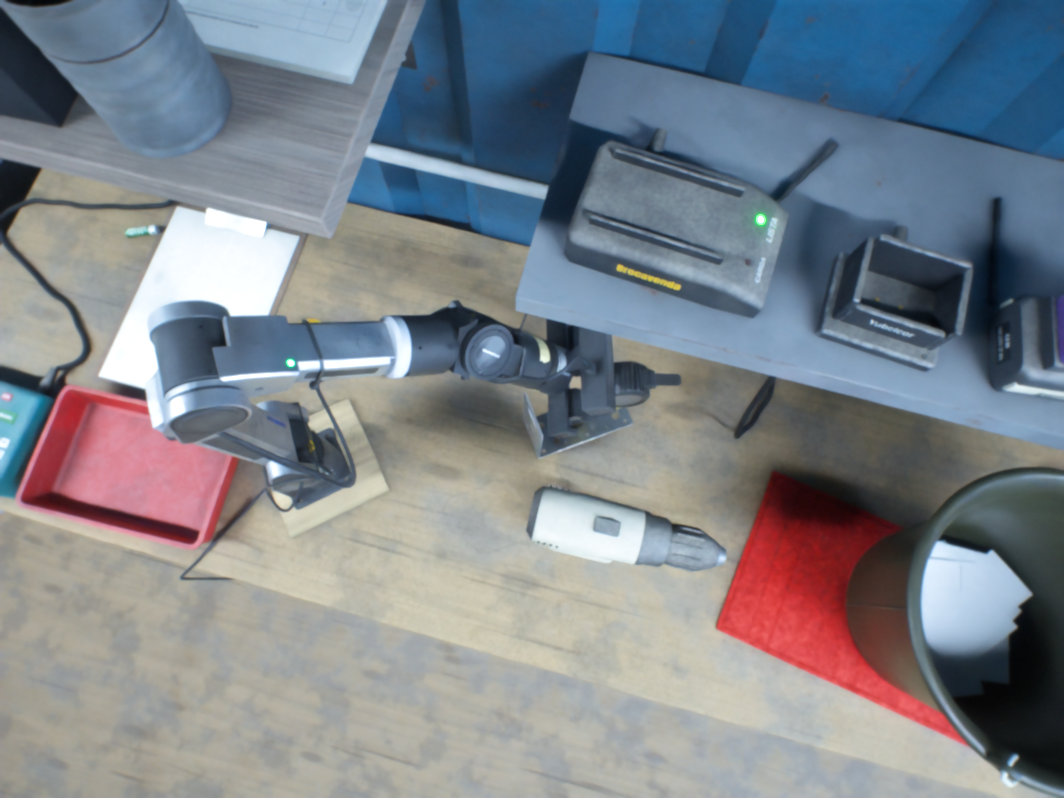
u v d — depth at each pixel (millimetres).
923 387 520
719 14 577
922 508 893
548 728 1638
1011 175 573
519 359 645
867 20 508
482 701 1653
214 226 997
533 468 904
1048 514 714
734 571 869
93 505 883
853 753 811
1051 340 473
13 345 947
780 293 541
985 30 524
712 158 575
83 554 1742
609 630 848
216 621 1700
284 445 709
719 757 1622
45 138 402
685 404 930
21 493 841
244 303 963
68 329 954
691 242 503
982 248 553
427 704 1651
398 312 965
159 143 387
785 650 839
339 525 882
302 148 401
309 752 1619
